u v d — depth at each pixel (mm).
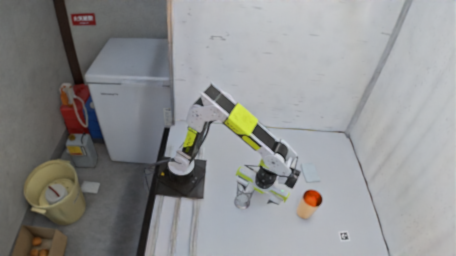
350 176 1166
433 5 752
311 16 958
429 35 784
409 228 816
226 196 1048
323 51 1060
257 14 961
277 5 937
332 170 1185
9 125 1389
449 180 668
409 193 847
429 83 791
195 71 1136
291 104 1254
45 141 1815
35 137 1680
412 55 879
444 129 711
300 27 992
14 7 1305
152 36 1973
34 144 1670
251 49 1063
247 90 1204
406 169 879
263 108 1278
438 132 736
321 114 1296
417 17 843
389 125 1018
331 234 954
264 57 1091
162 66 1611
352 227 979
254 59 1095
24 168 1550
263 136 748
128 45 1774
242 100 1242
